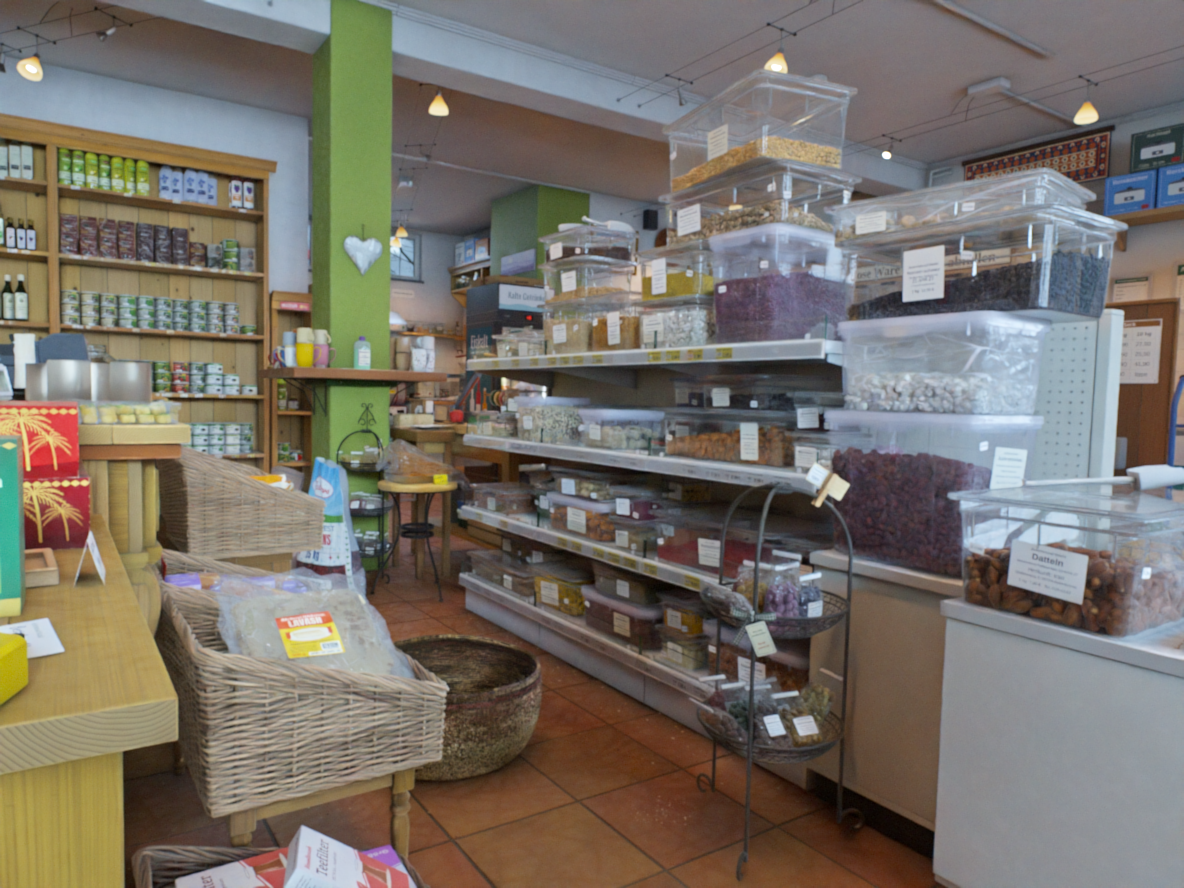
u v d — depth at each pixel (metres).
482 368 3.479
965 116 5.726
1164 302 3.838
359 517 4.362
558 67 4.876
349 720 1.378
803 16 4.299
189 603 1.641
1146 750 1.218
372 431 4.089
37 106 5.169
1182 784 1.180
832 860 1.730
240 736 1.275
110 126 5.396
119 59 5.074
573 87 4.944
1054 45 4.573
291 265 6.098
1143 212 5.302
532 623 3.172
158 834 1.765
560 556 3.415
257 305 5.940
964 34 4.464
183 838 1.752
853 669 1.865
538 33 4.574
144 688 0.539
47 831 0.517
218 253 5.554
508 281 7.262
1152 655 1.206
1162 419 3.857
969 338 2.112
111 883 0.539
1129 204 5.398
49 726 0.488
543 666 2.922
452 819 1.855
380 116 4.278
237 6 3.880
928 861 1.730
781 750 1.625
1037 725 1.353
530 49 4.728
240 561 2.248
